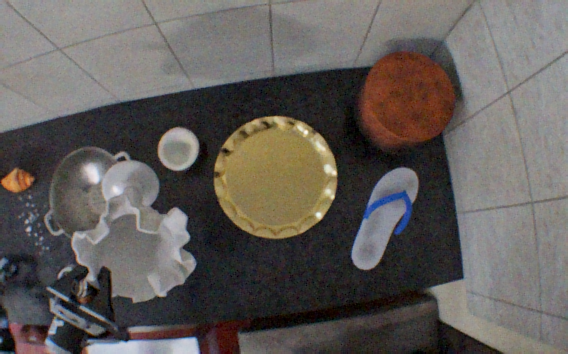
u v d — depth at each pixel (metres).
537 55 0.507
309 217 0.823
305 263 0.905
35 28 0.528
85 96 0.864
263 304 0.890
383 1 0.659
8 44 0.541
